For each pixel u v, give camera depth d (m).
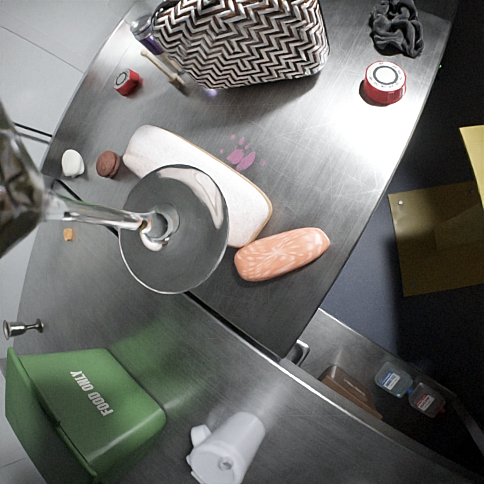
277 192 0.355
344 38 0.323
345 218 0.318
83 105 0.534
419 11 0.270
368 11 0.306
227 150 0.390
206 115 0.411
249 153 0.375
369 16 0.305
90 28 0.459
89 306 0.517
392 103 0.295
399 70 0.269
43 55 0.415
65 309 0.558
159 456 0.427
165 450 0.421
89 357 0.432
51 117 0.524
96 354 0.451
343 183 0.320
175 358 0.420
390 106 0.297
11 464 0.416
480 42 0.847
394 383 0.800
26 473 0.424
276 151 0.359
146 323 0.448
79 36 0.453
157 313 0.439
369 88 0.293
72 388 0.342
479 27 0.834
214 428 0.383
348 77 0.321
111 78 0.538
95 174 0.519
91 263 0.520
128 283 0.471
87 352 0.441
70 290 0.551
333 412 0.314
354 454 0.295
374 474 0.278
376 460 0.281
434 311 0.977
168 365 0.425
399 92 0.276
